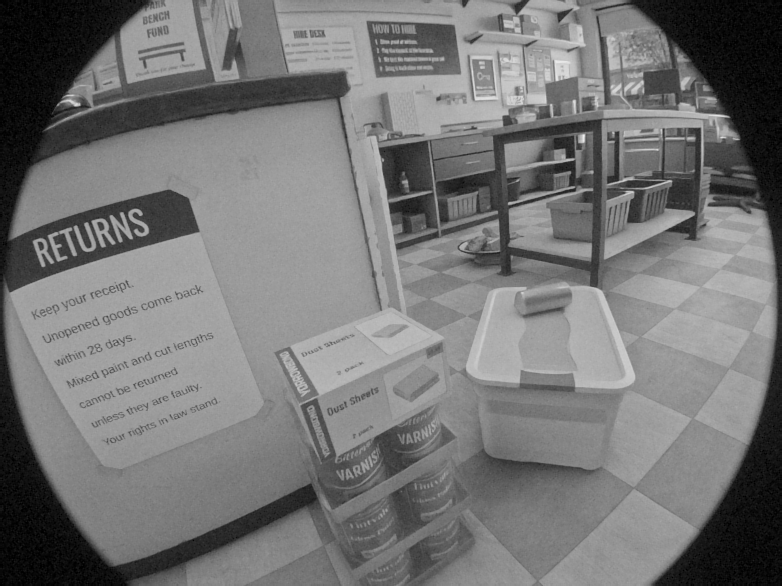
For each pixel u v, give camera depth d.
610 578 0.490
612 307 1.347
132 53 0.381
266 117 0.493
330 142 0.550
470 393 1.030
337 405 0.365
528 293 0.872
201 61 0.428
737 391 0.782
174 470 0.568
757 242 1.684
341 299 0.639
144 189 0.442
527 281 1.753
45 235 0.391
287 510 0.738
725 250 1.666
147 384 0.511
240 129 0.481
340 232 0.602
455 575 0.564
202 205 0.486
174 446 0.557
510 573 0.548
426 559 0.586
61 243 0.405
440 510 0.523
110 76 1.865
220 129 0.468
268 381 0.613
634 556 0.512
